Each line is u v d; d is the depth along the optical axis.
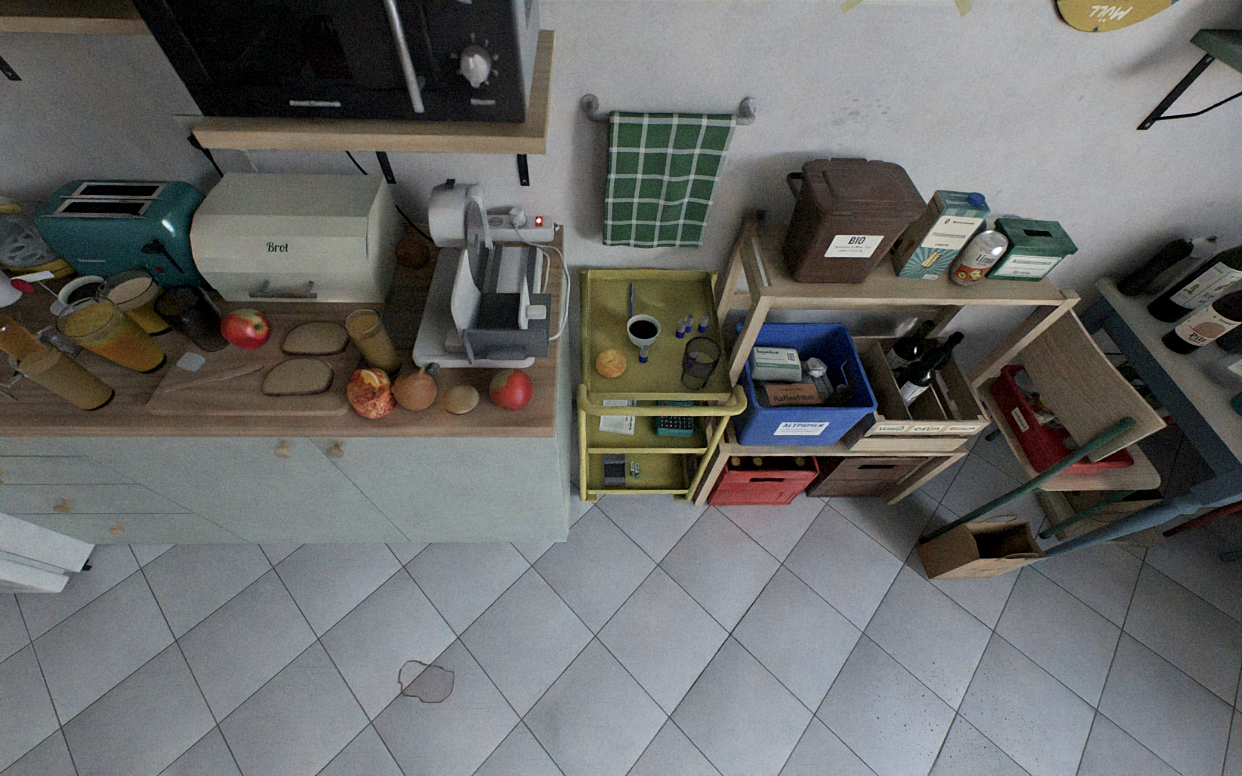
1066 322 1.236
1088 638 1.564
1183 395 1.260
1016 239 1.080
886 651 1.527
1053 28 0.916
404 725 1.387
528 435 0.941
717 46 0.932
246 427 0.904
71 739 1.348
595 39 0.920
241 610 1.542
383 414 0.919
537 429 0.922
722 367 1.209
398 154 1.101
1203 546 1.745
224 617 1.530
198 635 1.500
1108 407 1.143
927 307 1.493
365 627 1.525
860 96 1.011
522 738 1.377
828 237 1.010
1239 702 1.476
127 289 0.976
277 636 1.504
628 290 1.353
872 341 1.491
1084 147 1.109
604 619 1.556
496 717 1.403
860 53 0.946
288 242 0.978
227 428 0.903
